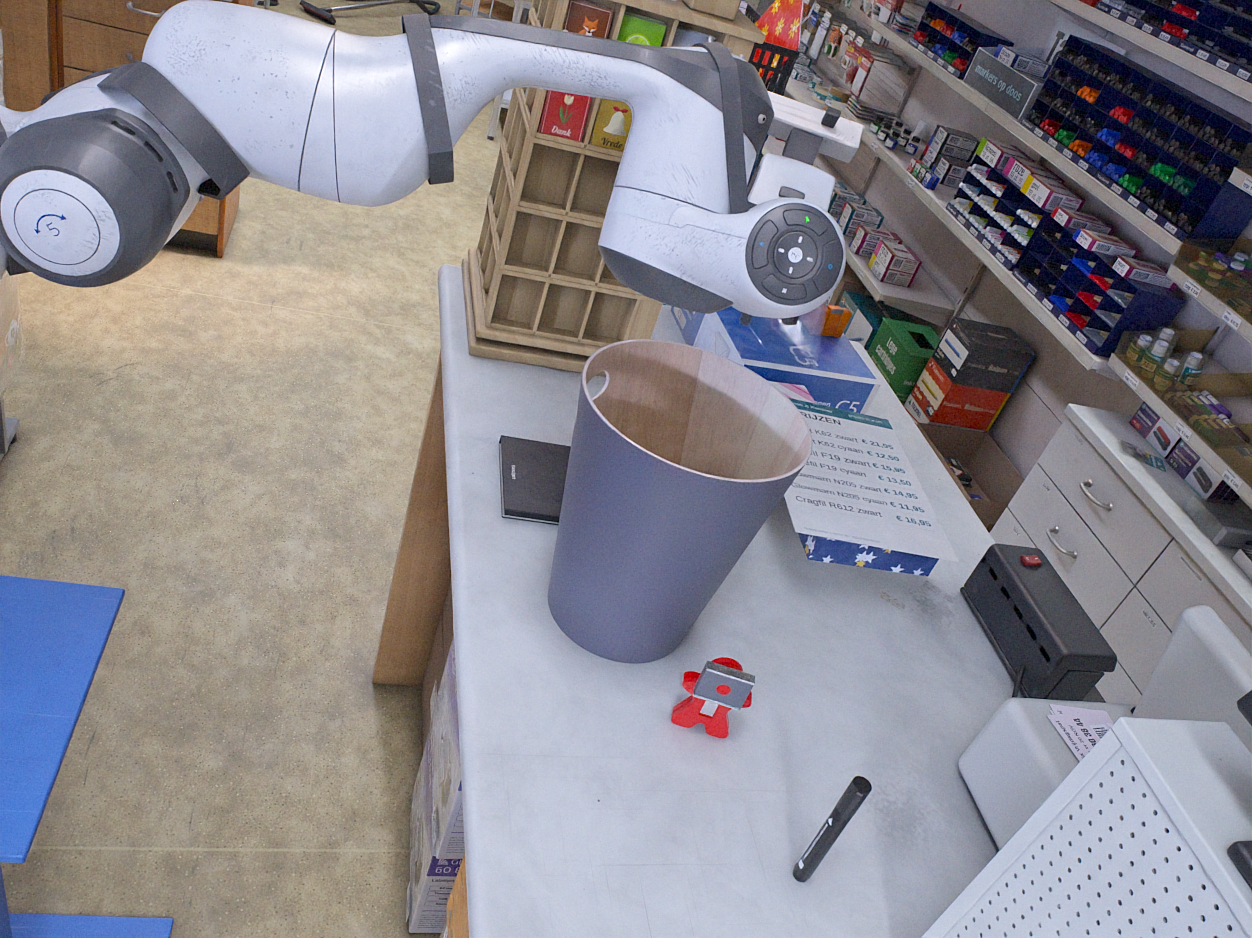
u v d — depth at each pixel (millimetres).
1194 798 597
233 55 600
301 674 2146
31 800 899
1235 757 641
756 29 1223
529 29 655
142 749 1895
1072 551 2544
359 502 2641
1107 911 632
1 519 2234
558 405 1379
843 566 1275
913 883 909
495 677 958
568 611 1010
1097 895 641
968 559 1377
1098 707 1000
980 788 992
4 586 1074
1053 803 685
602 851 840
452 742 1585
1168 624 2238
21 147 571
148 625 2127
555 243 1352
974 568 1364
